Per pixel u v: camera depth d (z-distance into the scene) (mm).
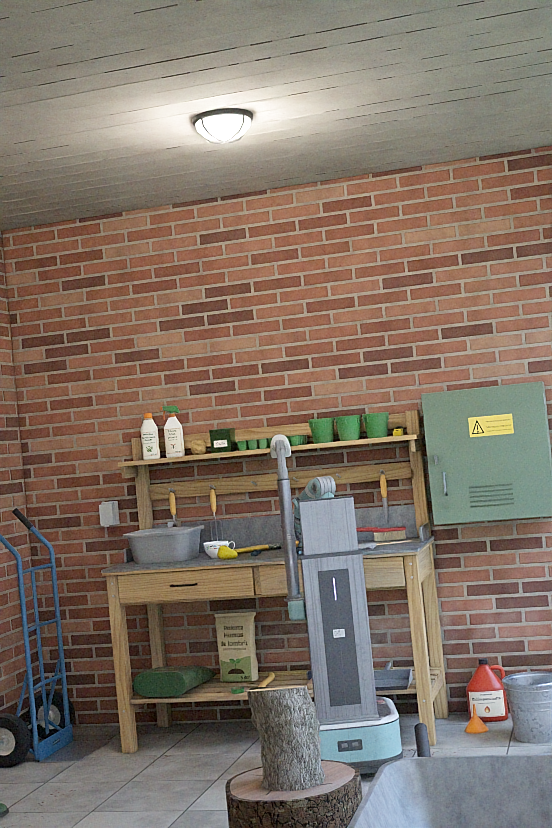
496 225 5605
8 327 6262
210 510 5981
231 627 5742
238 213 5946
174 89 4144
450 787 2714
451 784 2715
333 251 5813
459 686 5652
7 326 6252
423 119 4864
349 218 5796
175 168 5295
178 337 6026
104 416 6134
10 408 6186
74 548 6177
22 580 5531
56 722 5924
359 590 4717
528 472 5312
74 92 4075
